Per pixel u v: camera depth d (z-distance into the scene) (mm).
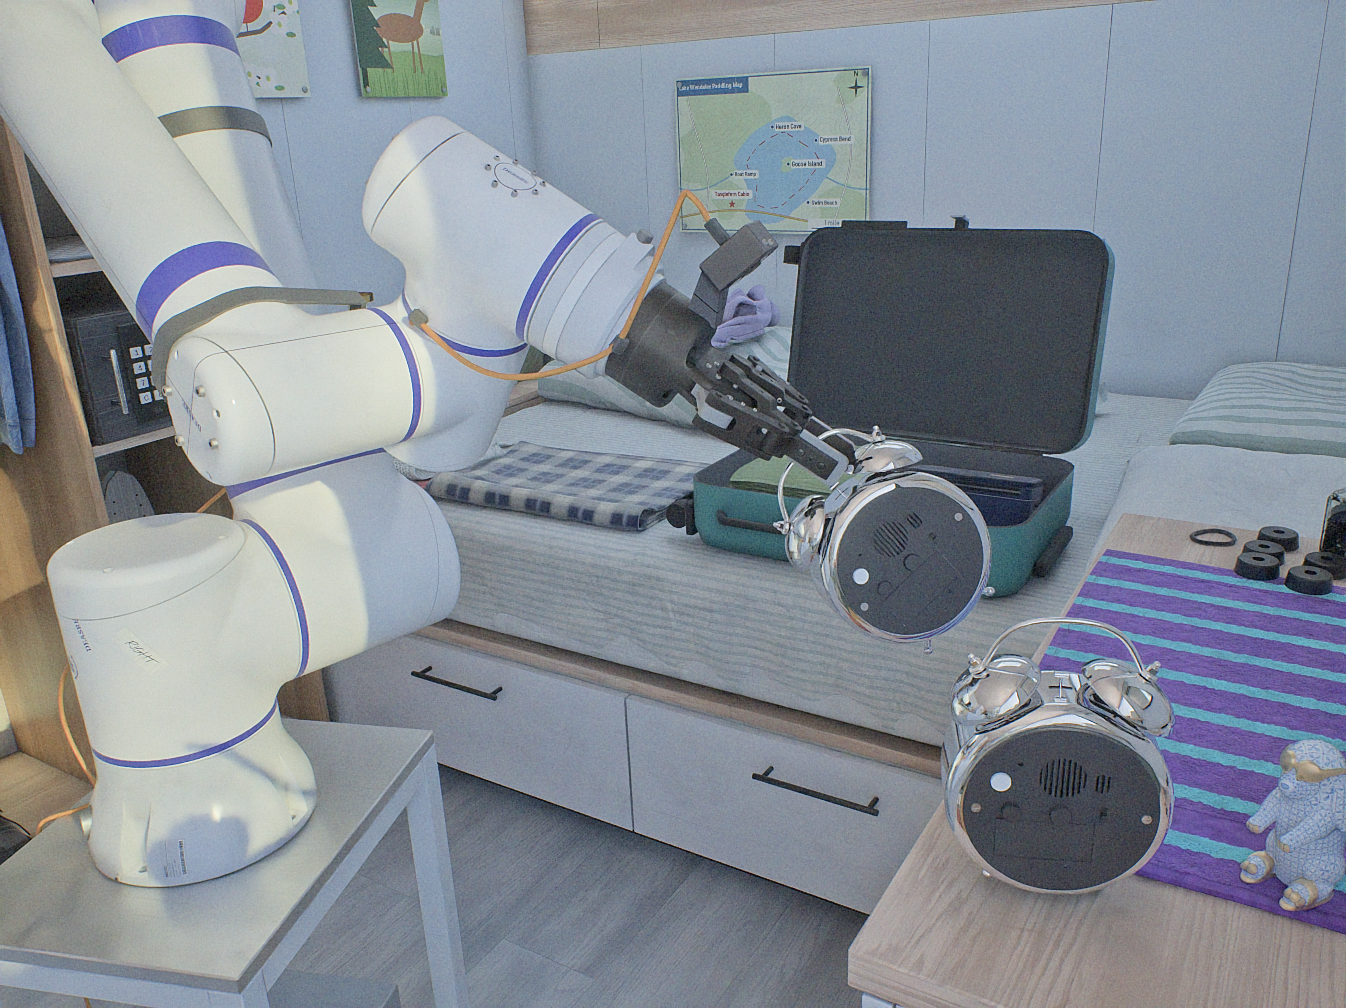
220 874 944
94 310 1711
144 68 987
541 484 2010
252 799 961
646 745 1788
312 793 1031
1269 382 2098
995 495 1653
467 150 718
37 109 810
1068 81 2421
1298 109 2215
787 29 2719
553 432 2417
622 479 2018
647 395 733
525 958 1697
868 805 1555
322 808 1036
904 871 640
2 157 1550
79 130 792
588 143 3127
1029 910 605
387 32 2674
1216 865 627
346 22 2590
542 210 710
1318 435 1832
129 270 747
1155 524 1147
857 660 1541
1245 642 882
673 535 1785
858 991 1604
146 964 849
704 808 1763
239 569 934
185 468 2160
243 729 952
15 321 1583
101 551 911
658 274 734
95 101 807
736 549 1674
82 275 2133
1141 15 2309
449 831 2013
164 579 874
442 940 1225
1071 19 2380
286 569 963
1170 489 1545
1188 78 2299
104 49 878
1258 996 540
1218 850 639
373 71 2655
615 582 1740
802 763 1628
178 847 927
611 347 711
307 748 1139
